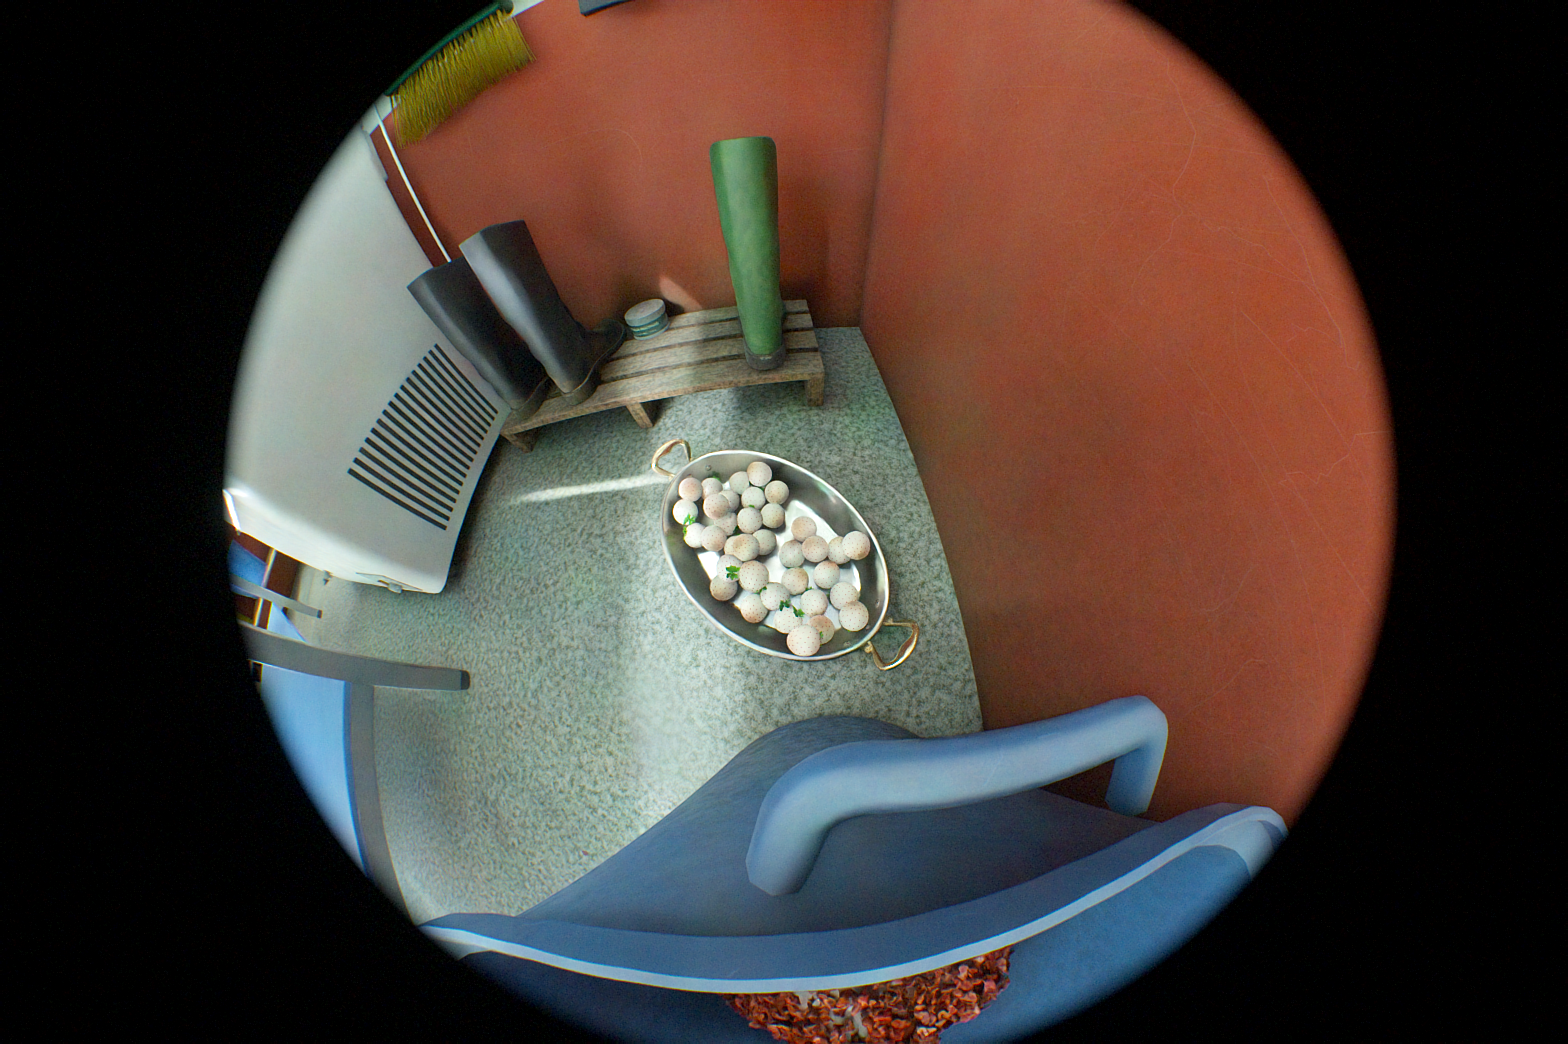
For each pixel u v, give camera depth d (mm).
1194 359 72
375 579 205
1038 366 194
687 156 302
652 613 363
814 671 334
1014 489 250
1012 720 235
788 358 486
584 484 464
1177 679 80
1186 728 63
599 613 357
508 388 370
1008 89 83
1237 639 50
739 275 325
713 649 345
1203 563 78
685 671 328
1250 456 51
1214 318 53
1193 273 55
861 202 420
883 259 454
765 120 269
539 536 411
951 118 157
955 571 379
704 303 582
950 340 318
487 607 338
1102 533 153
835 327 691
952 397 341
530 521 424
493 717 250
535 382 431
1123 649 125
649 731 285
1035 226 145
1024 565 240
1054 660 192
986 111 117
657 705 303
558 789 218
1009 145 122
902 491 459
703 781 258
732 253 298
